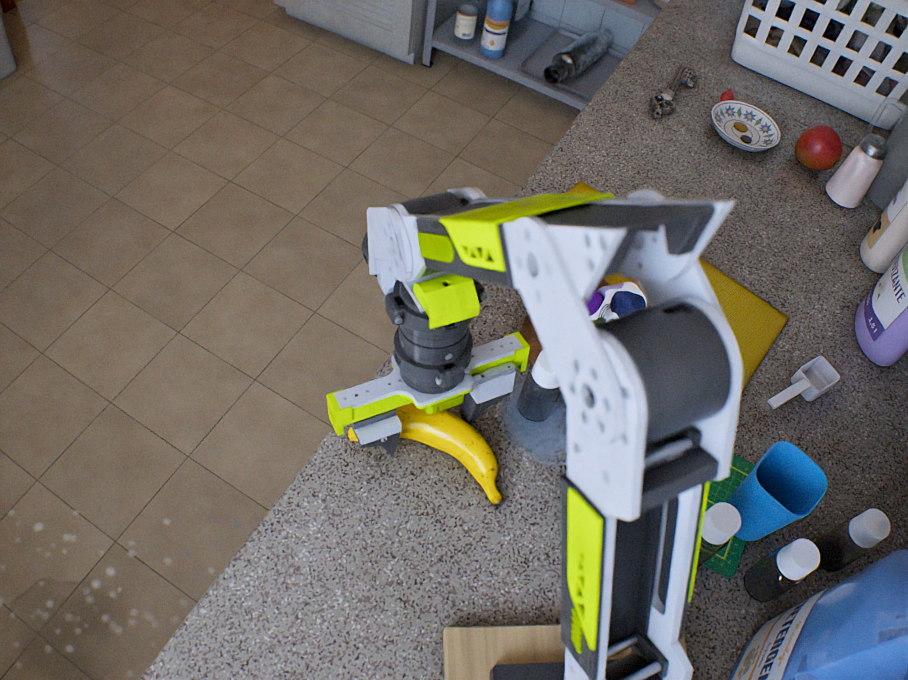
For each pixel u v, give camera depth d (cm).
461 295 54.7
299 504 67.0
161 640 139.5
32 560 145.1
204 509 156.8
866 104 111.8
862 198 98.8
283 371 179.2
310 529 65.7
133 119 227.3
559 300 31.5
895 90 107.0
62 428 163.6
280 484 162.2
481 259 38.0
